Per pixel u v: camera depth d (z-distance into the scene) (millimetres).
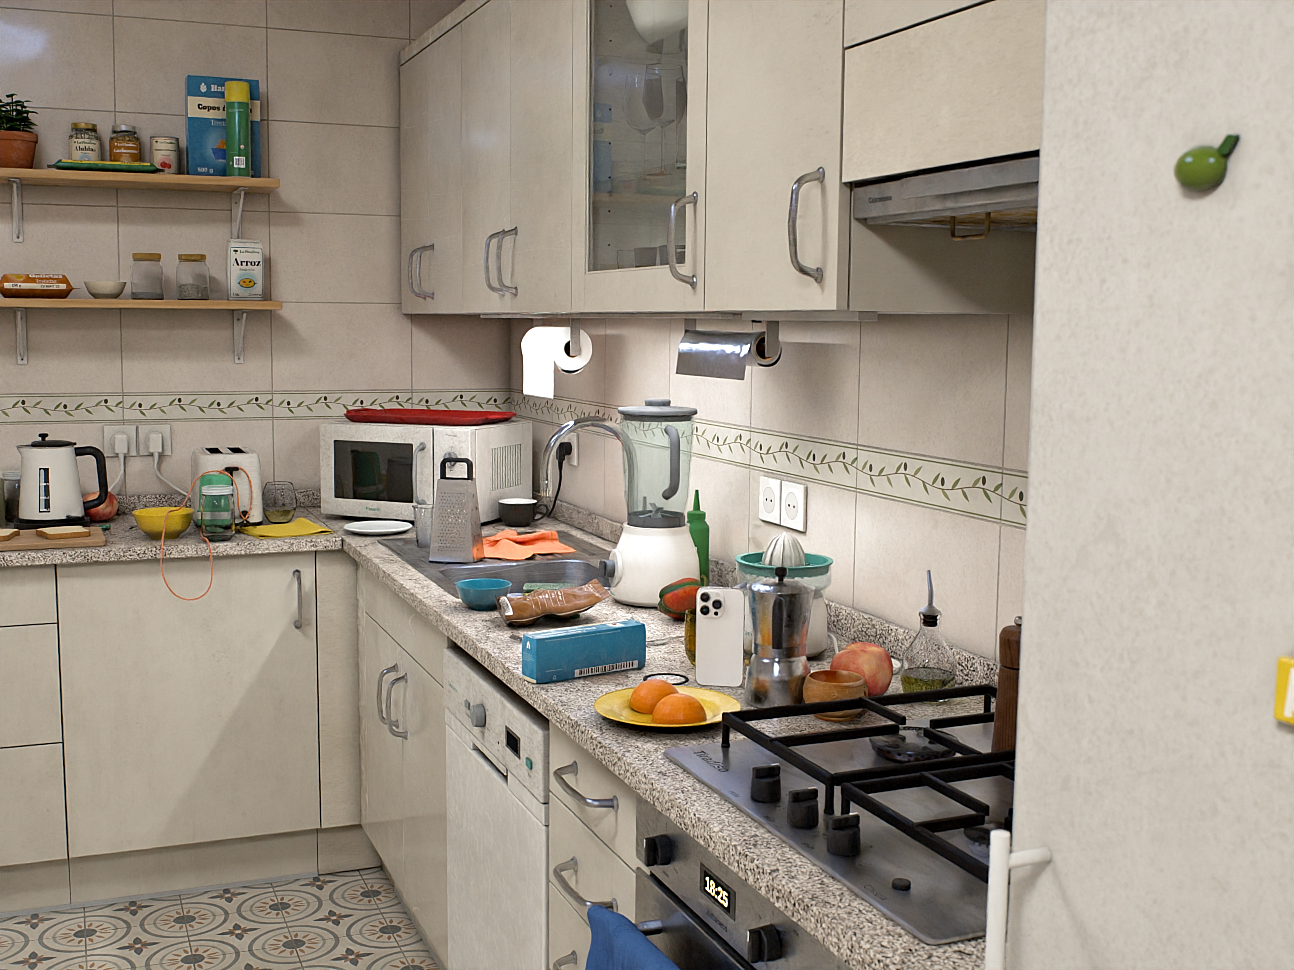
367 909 3417
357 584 3499
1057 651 887
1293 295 706
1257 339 729
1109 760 845
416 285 3866
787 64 1873
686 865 1602
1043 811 905
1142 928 823
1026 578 915
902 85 1624
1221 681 760
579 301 2656
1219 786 763
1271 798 730
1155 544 803
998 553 2022
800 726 1868
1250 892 745
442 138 3556
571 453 3688
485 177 3210
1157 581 803
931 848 1329
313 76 3894
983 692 1893
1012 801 1560
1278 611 722
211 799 3430
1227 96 741
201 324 3852
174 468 3866
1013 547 1990
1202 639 772
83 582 3263
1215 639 763
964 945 1208
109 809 3340
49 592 3237
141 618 3322
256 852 3552
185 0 3745
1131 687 826
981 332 2042
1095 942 862
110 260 3745
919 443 2201
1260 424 729
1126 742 831
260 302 3692
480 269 3273
